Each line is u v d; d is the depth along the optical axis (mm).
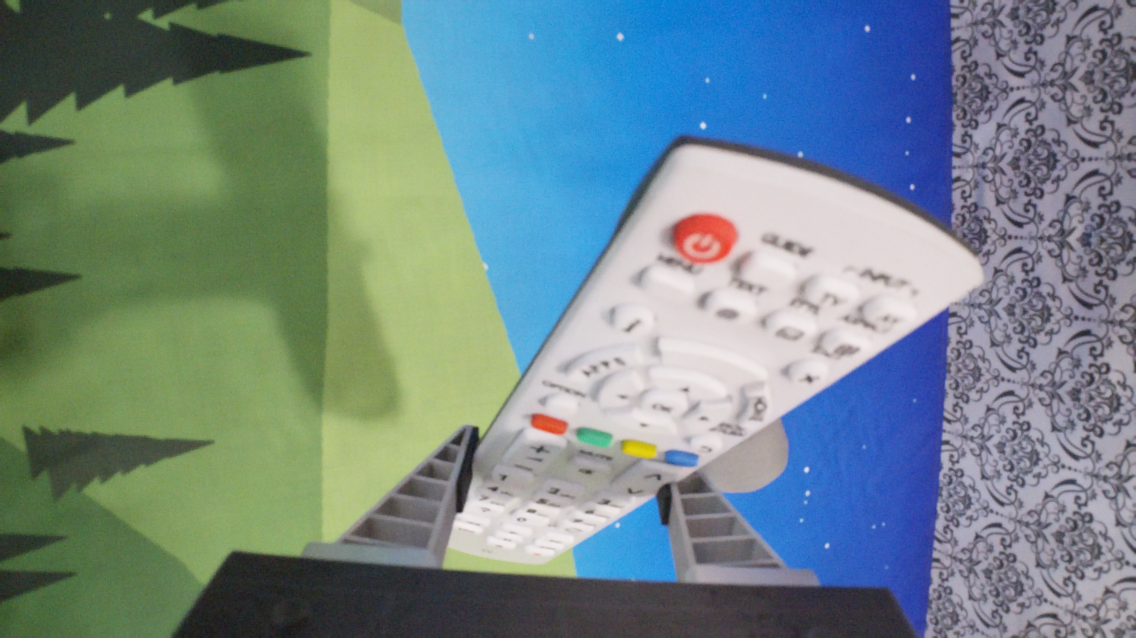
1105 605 464
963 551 583
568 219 423
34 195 307
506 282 412
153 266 334
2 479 315
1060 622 499
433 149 384
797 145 488
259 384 362
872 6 503
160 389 342
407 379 395
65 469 327
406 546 149
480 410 415
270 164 350
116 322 329
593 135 422
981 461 561
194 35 327
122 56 315
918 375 572
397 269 384
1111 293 449
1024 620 529
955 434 584
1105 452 461
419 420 400
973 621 576
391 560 141
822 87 491
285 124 351
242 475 364
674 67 439
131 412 337
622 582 125
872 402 552
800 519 536
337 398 380
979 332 553
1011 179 511
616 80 424
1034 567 519
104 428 333
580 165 421
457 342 404
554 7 402
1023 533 527
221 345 352
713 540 157
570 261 427
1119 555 454
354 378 382
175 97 328
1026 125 493
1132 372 439
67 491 328
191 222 338
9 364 311
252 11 336
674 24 435
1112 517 458
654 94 436
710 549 158
